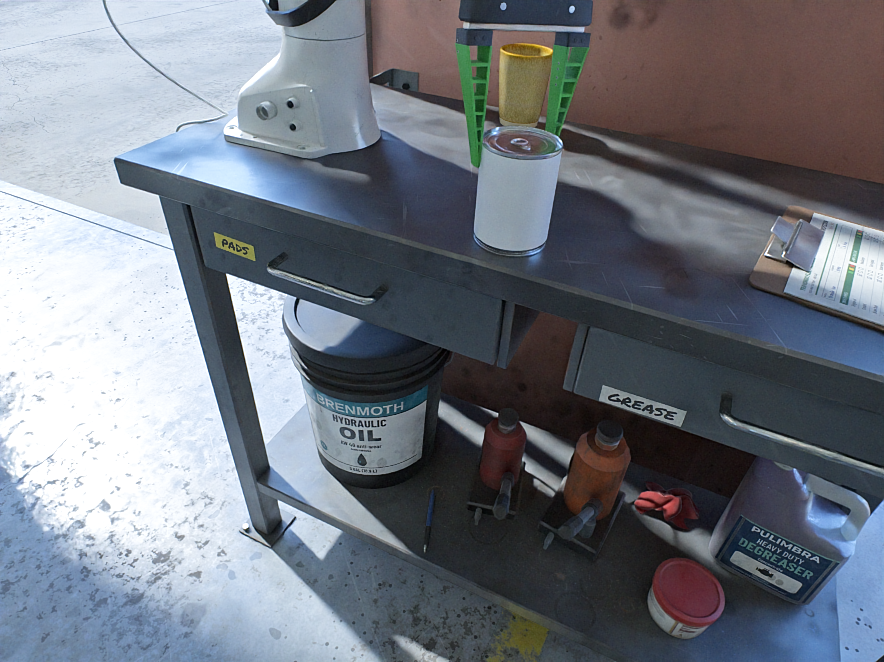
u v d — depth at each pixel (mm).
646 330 560
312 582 1233
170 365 1733
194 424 1559
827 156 948
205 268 875
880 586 1279
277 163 772
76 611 1161
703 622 926
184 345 1807
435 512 1150
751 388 574
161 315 1918
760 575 1030
